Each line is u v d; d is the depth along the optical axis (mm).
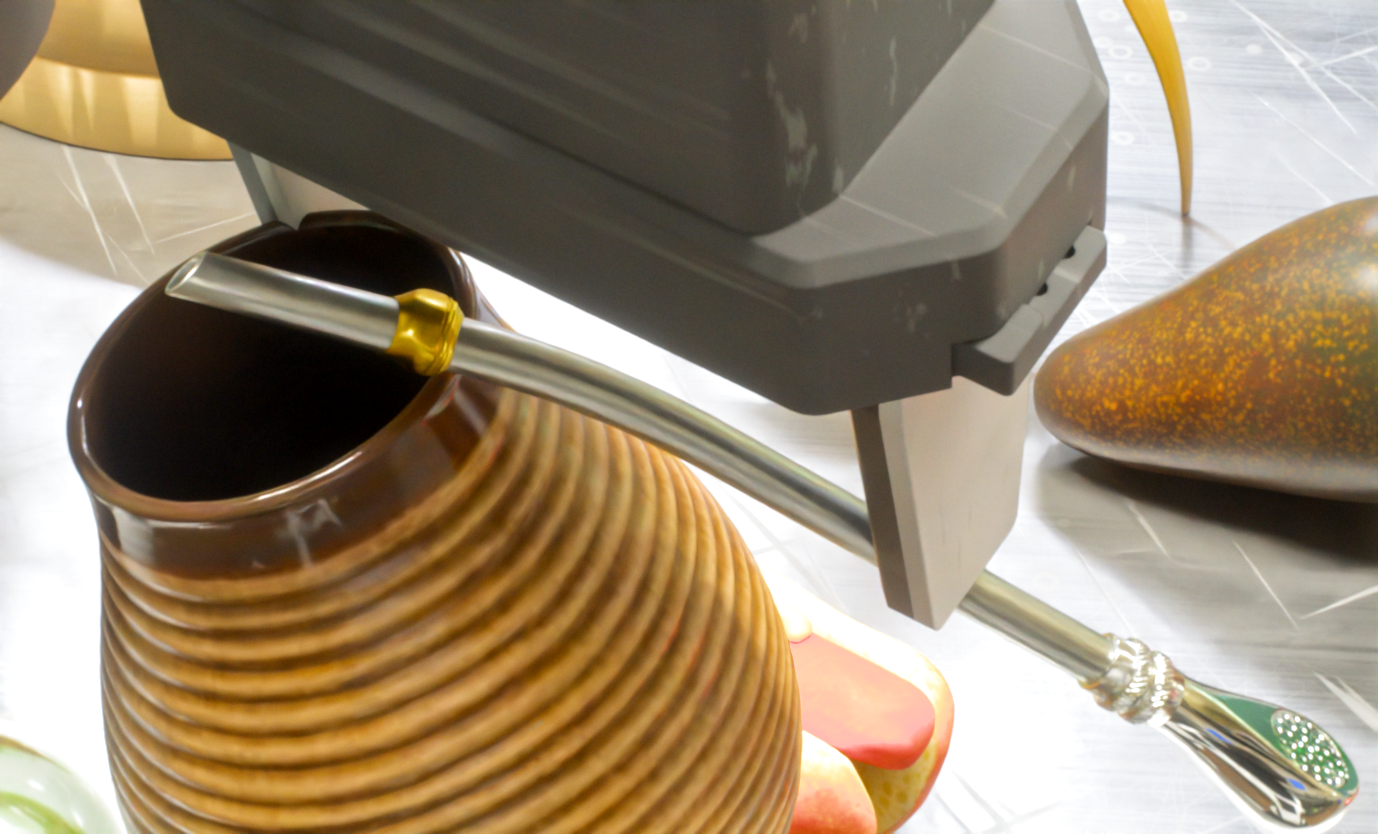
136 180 812
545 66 354
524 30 351
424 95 371
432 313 399
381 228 433
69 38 801
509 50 356
